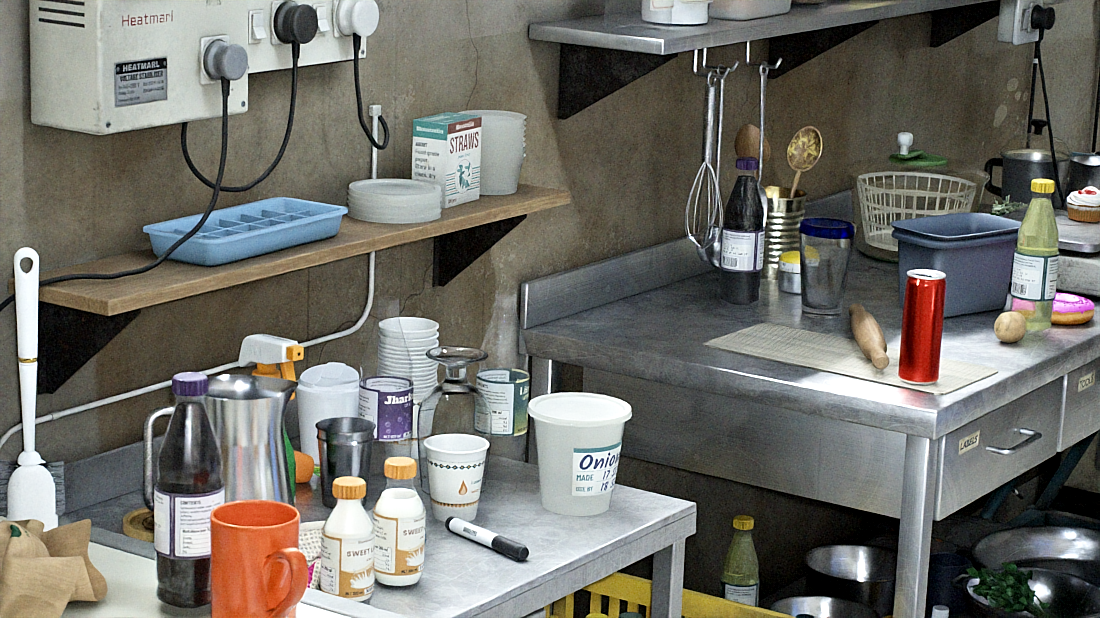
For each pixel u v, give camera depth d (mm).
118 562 2505
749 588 4112
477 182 3276
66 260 2802
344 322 3266
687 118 3951
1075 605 4278
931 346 3355
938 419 3260
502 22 3463
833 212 4418
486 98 3460
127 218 2876
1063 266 3970
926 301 3338
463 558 2748
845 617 4195
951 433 3326
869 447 3362
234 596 2266
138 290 2679
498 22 3455
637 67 3525
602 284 3778
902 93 4623
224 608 2274
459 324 3497
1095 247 3952
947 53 4766
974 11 4621
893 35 4548
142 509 2836
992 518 5009
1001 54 4991
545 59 3572
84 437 2876
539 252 3644
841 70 4390
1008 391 3455
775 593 4453
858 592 4269
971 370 3466
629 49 3425
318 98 3141
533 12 3525
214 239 2788
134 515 2824
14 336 2752
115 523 2820
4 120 2685
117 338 2896
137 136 2868
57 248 2786
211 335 3039
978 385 3398
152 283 2715
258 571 2258
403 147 3313
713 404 3494
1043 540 4694
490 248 3532
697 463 3528
